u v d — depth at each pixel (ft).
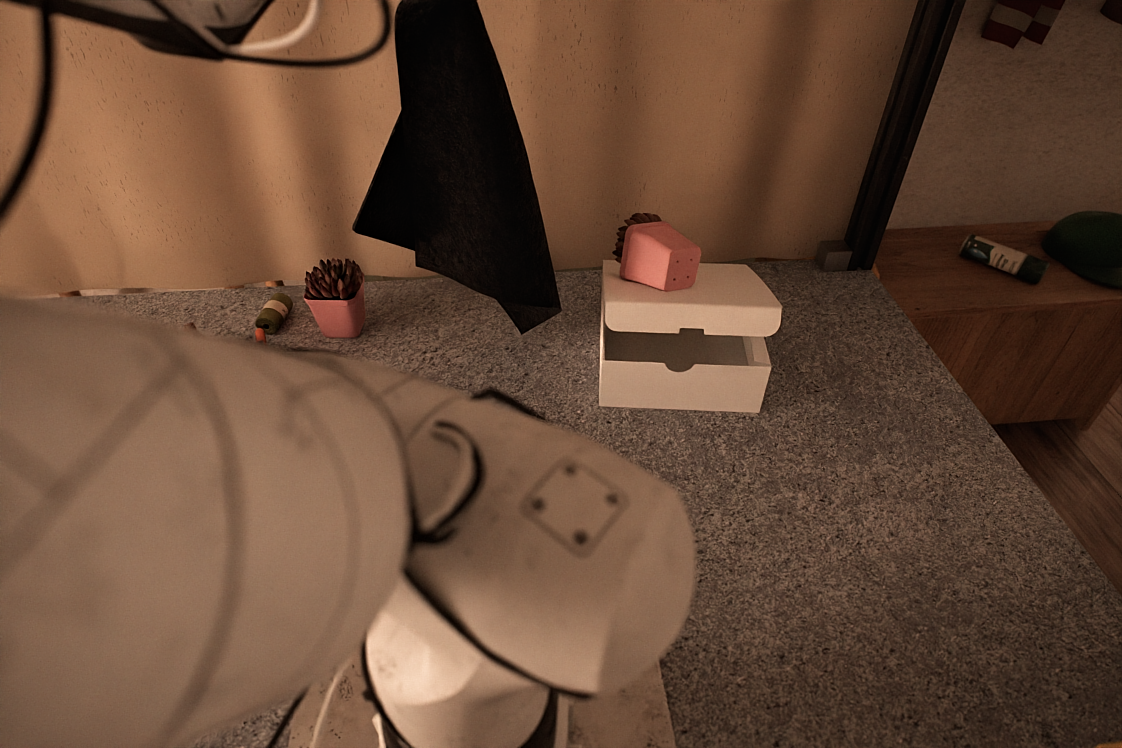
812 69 3.131
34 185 3.156
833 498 2.561
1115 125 5.320
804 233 3.655
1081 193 5.694
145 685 0.431
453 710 1.204
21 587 0.354
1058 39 4.840
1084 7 4.714
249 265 3.506
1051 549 2.401
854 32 3.027
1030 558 2.374
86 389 0.420
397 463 0.707
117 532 0.402
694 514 2.507
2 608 0.346
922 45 2.928
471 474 0.955
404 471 0.733
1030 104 5.137
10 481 0.358
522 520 0.911
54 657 0.371
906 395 2.968
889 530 2.457
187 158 3.104
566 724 1.664
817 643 2.147
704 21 2.952
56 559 0.369
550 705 1.523
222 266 3.473
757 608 2.234
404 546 0.707
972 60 4.876
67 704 0.386
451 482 0.953
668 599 0.923
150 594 0.419
